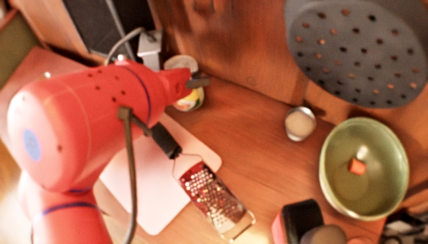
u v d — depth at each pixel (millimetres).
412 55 188
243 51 487
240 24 426
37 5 727
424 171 446
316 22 238
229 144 531
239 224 457
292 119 510
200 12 446
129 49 408
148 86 289
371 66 244
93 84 205
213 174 485
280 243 356
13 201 1292
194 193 471
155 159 527
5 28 834
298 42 284
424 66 187
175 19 501
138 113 260
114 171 523
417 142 398
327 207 450
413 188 532
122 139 239
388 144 414
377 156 445
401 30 173
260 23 401
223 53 524
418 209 543
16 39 939
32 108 155
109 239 252
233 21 428
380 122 430
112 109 215
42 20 834
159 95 316
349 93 314
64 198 234
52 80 175
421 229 529
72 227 219
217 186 473
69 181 175
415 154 428
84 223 232
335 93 334
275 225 385
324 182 380
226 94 586
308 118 506
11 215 1244
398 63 211
